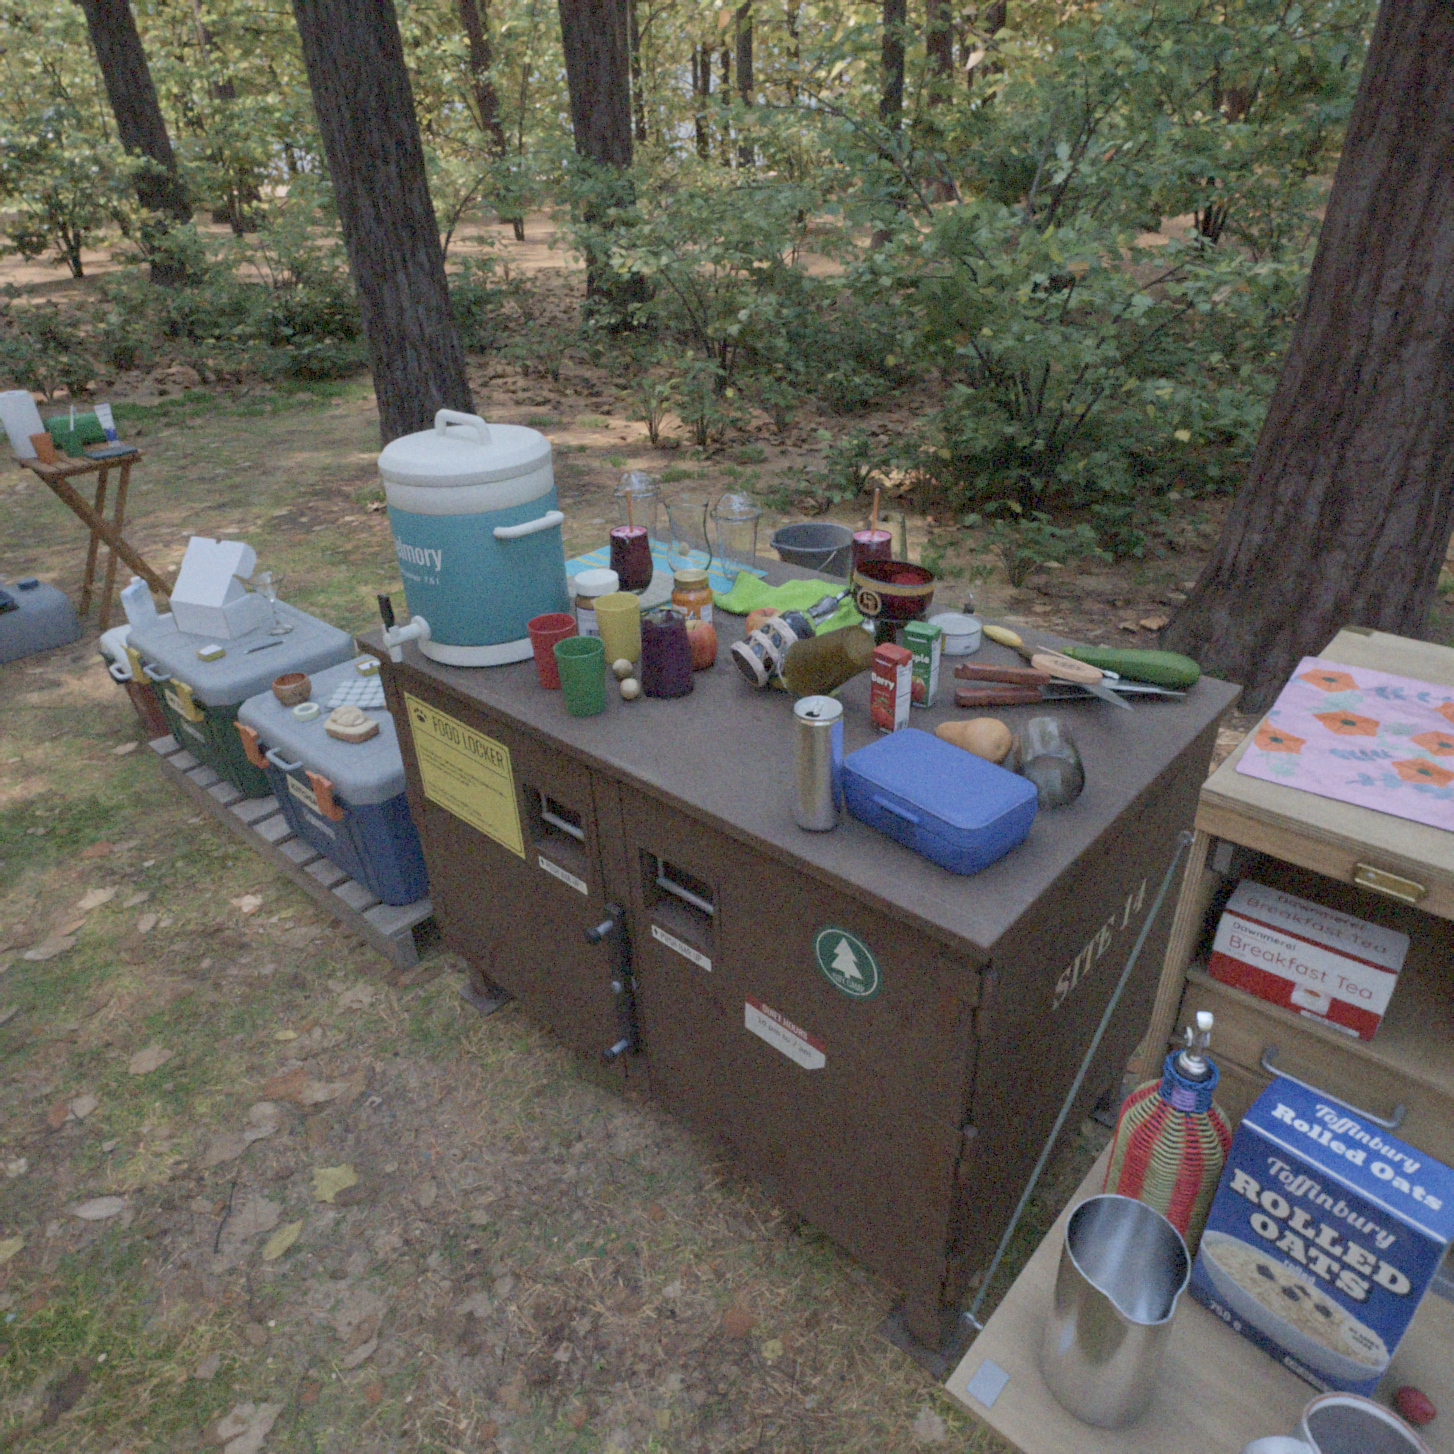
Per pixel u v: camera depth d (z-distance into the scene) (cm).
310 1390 149.5
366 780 209.4
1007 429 422.1
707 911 142.6
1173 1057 83.1
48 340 990.7
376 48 440.3
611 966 161.0
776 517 504.5
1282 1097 77.3
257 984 225.2
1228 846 84.3
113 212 1324.7
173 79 1592.9
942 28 1251.7
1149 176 533.5
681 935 146.0
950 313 426.4
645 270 637.6
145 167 1281.9
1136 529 432.9
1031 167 864.8
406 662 167.5
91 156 1349.9
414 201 475.3
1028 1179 152.1
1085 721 142.2
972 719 143.8
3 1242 172.2
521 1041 207.7
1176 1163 82.2
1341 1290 73.7
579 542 481.3
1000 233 390.6
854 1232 145.9
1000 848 113.8
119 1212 176.4
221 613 272.8
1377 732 88.1
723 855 131.8
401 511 154.5
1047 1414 78.2
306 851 249.6
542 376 846.2
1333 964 85.9
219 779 281.9
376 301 491.4
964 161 856.4
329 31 434.1
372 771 211.9
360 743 224.0
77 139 1465.8
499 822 172.2
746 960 137.6
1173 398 416.4
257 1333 157.1
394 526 157.7
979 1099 121.8
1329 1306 75.0
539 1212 173.8
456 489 149.4
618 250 653.2
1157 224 895.4
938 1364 149.1
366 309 497.4
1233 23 870.6
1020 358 388.7
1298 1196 73.6
